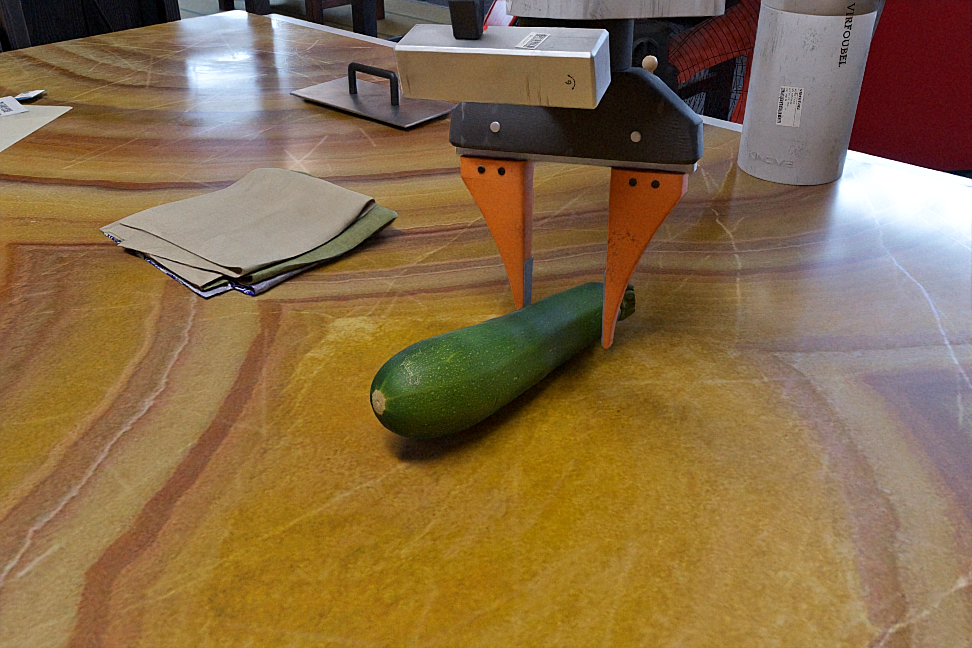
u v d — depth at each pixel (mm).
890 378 531
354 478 453
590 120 484
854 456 469
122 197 764
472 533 420
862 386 524
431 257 667
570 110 487
